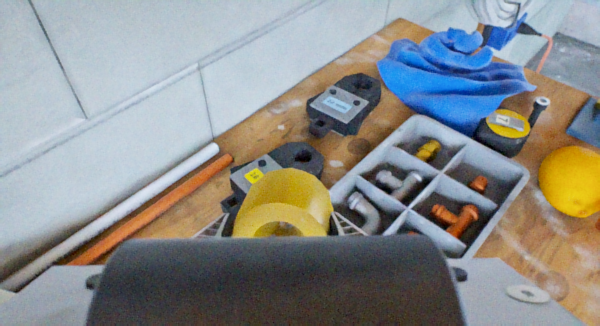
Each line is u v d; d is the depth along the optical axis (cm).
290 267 7.3
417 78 67.0
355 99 63.0
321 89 69.6
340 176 56.8
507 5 91.1
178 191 53.1
